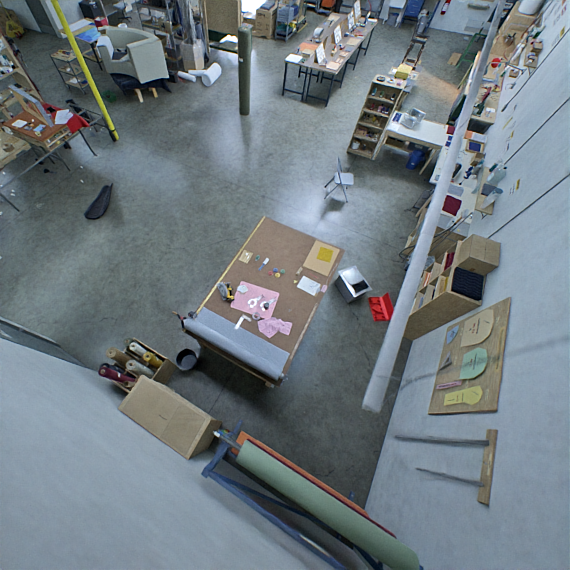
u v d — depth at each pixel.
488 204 3.884
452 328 3.418
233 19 8.197
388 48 9.282
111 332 4.586
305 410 3.961
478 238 3.311
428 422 3.027
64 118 6.083
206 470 1.895
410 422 3.365
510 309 2.657
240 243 5.431
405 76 6.842
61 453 1.254
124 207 5.958
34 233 5.651
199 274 5.102
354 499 3.459
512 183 3.799
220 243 5.440
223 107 7.751
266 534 1.912
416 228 5.133
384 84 5.284
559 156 3.080
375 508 3.200
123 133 7.247
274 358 3.440
